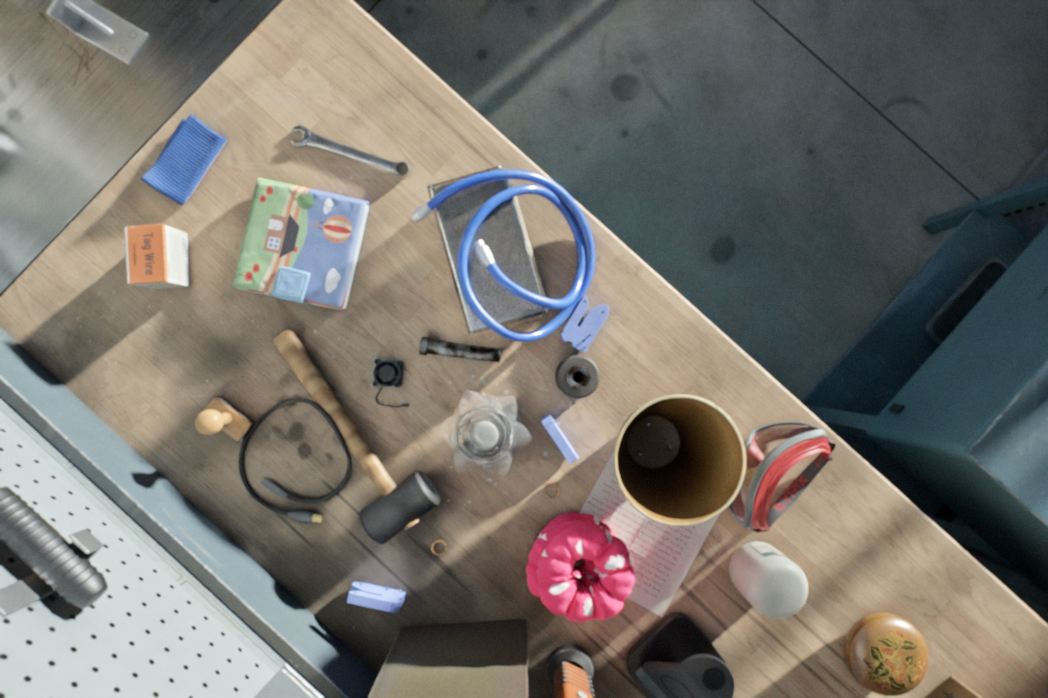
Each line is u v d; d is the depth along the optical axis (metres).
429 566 0.875
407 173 0.885
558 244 0.891
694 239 1.798
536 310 0.819
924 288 1.578
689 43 1.817
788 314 1.791
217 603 0.779
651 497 0.793
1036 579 1.149
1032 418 0.912
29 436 0.776
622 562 0.728
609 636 0.872
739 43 1.817
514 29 1.817
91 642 0.570
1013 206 1.486
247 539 0.876
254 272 0.864
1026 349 0.980
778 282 1.794
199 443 0.880
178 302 0.887
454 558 0.876
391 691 0.699
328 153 0.895
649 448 0.876
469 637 0.823
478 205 0.823
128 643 0.598
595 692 0.870
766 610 0.789
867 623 0.842
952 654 0.872
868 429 1.191
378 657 0.871
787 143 1.808
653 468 0.874
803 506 0.879
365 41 0.900
